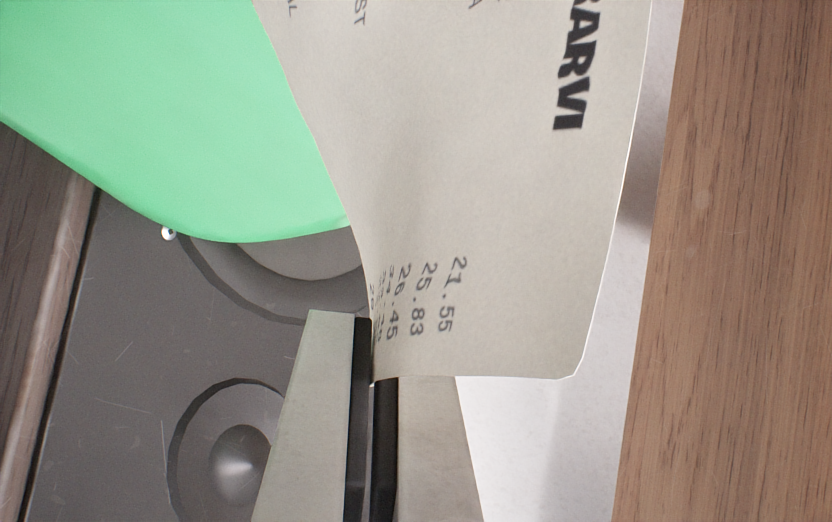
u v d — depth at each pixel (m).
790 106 1.042
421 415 0.164
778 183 1.030
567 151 0.161
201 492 0.554
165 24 0.379
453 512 0.149
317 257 0.597
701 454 1.006
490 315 0.159
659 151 1.229
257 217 0.444
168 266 0.553
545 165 0.162
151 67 0.394
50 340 0.523
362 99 0.183
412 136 0.175
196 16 0.375
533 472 1.106
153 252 0.549
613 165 0.157
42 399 0.520
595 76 0.162
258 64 0.386
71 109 0.414
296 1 0.190
